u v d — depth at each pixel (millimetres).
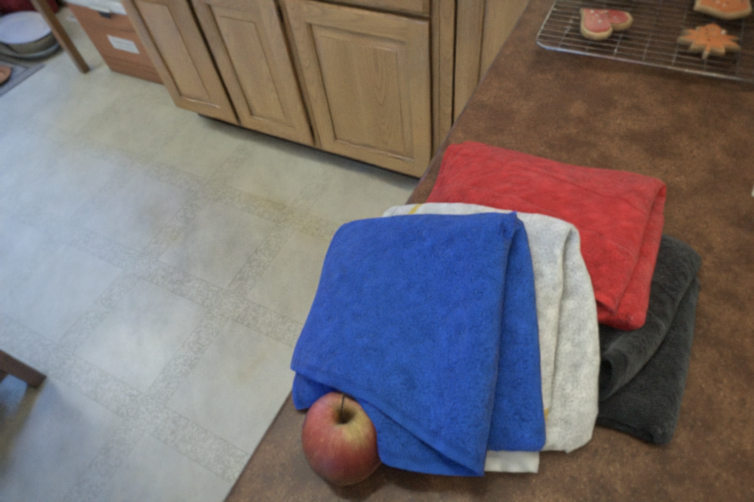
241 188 1833
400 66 1298
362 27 1251
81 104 2257
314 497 345
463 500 335
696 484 327
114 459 1287
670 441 329
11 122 2227
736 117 524
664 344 364
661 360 356
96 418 1358
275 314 1498
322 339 362
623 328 358
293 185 1816
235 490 353
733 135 509
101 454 1298
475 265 329
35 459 1307
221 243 1685
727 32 612
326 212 1722
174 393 1379
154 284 1610
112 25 2085
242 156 1938
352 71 1383
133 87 2297
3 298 1637
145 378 1415
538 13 678
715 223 447
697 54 592
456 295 336
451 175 473
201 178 1886
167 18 1574
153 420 1339
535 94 578
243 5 1380
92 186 1920
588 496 329
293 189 1804
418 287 356
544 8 684
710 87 556
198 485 1228
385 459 306
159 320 1526
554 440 333
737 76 562
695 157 496
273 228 1702
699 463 334
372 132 1542
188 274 1621
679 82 566
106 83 2339
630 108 548
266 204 1773
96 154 2033
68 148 2075
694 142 508
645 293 358
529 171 433
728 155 494
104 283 1633
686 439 344
